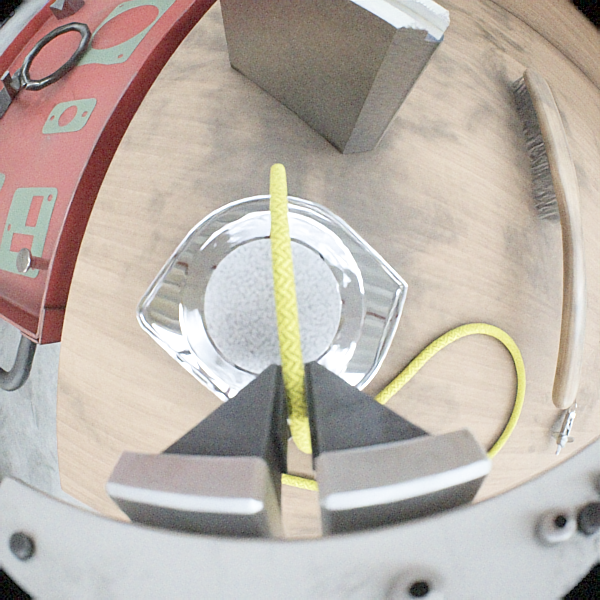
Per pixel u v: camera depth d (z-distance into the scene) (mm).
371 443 52
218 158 161
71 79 239
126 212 157
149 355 155
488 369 167
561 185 139
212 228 112
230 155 162
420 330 165
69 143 238
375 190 166
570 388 128
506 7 187
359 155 166
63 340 151
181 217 159
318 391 74
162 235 158
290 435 121
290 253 89
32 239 232
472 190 171
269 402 71
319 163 165
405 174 168
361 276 119
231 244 113
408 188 168
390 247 165
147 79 222
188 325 114
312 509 157
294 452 158
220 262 113
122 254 156
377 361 122
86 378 152
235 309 114
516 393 169
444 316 166
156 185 158
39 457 937
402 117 170
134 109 228
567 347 133
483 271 169
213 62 163
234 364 116
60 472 146
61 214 236
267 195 112
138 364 155
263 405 70
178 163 160
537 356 171
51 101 236
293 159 164
